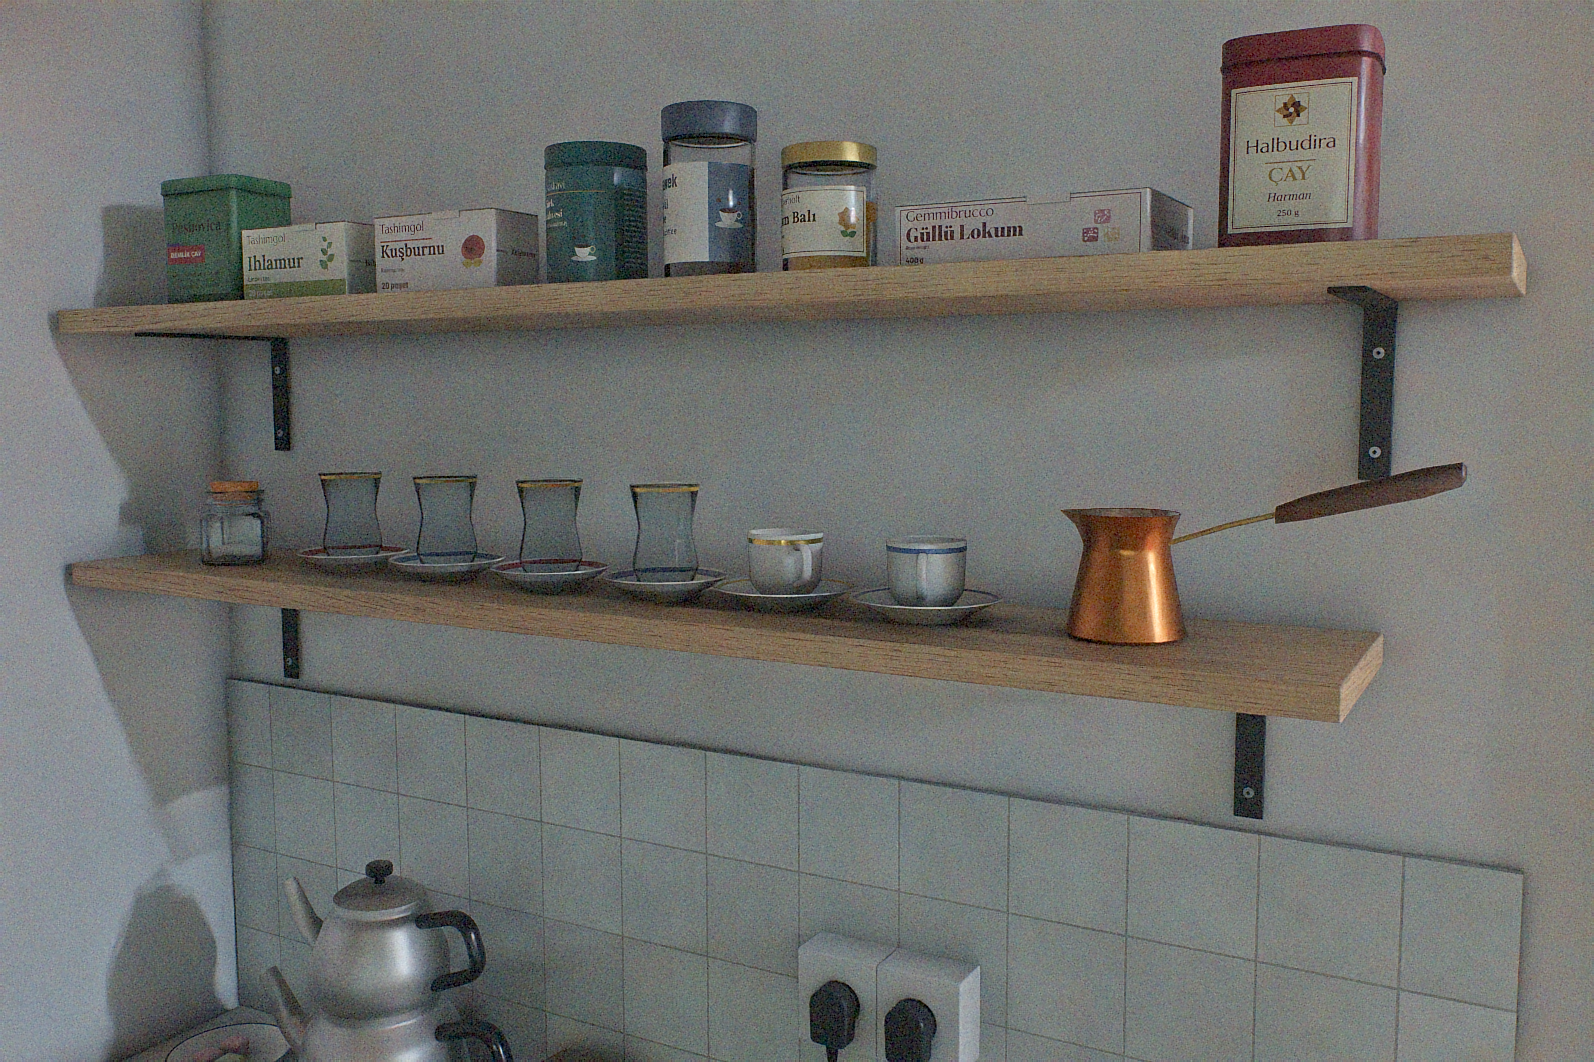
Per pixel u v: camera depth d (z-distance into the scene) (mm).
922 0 1117
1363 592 990
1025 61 1079
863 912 1206
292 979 1594
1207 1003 1060
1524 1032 962
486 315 1112
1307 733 1017
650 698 1316
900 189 1141
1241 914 1041
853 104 1156
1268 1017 1038
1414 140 948
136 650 1509
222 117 1543
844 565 1198
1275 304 989
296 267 1268
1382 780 994
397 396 1446
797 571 1081
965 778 1159
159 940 1550
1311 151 826
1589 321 906
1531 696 942
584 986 1373
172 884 1562
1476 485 947
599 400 1315
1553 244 912
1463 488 951
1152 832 1070
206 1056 1468
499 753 1403
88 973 1477
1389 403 964
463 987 1457
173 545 1543
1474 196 932
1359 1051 1007
